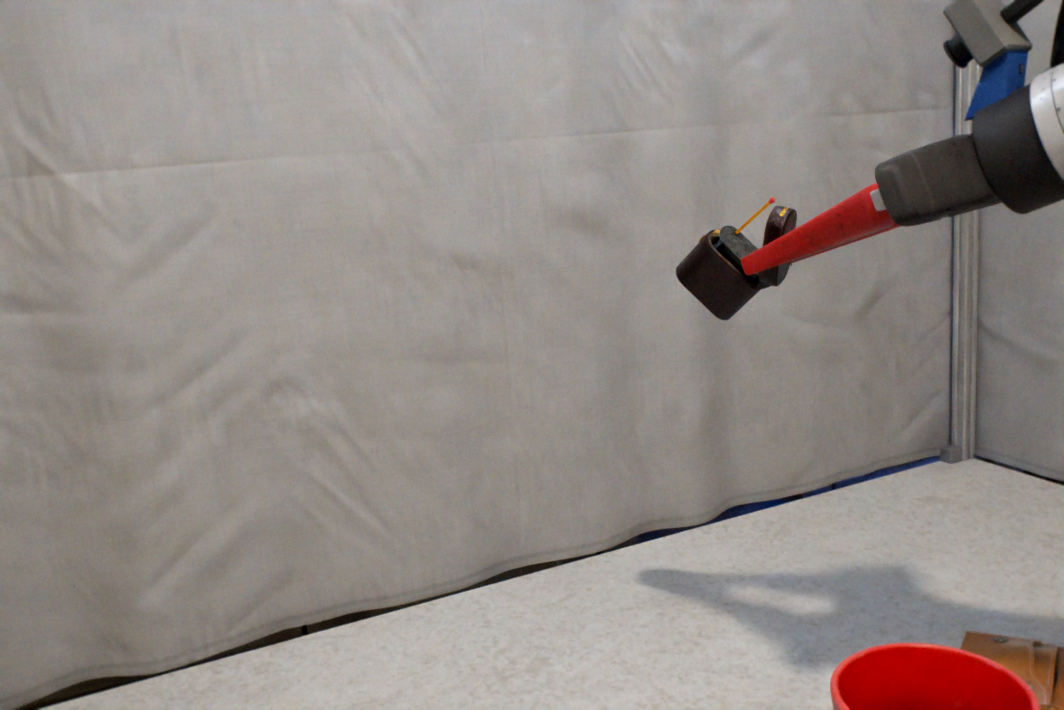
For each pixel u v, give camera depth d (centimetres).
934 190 45.3
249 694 77.6
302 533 87.1
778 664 75.9
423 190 85.6
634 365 99.4
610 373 97.3
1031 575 87.1
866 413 113.9
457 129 86.9
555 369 94.6
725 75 99.0
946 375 118.0
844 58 104.1
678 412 101.5
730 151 100.8
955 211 46.7
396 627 86.8
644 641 81.0
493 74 87.8
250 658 83.3
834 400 111.3
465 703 73.9
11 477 76.3
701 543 99.5
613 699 72.9
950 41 49.0
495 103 88.3
